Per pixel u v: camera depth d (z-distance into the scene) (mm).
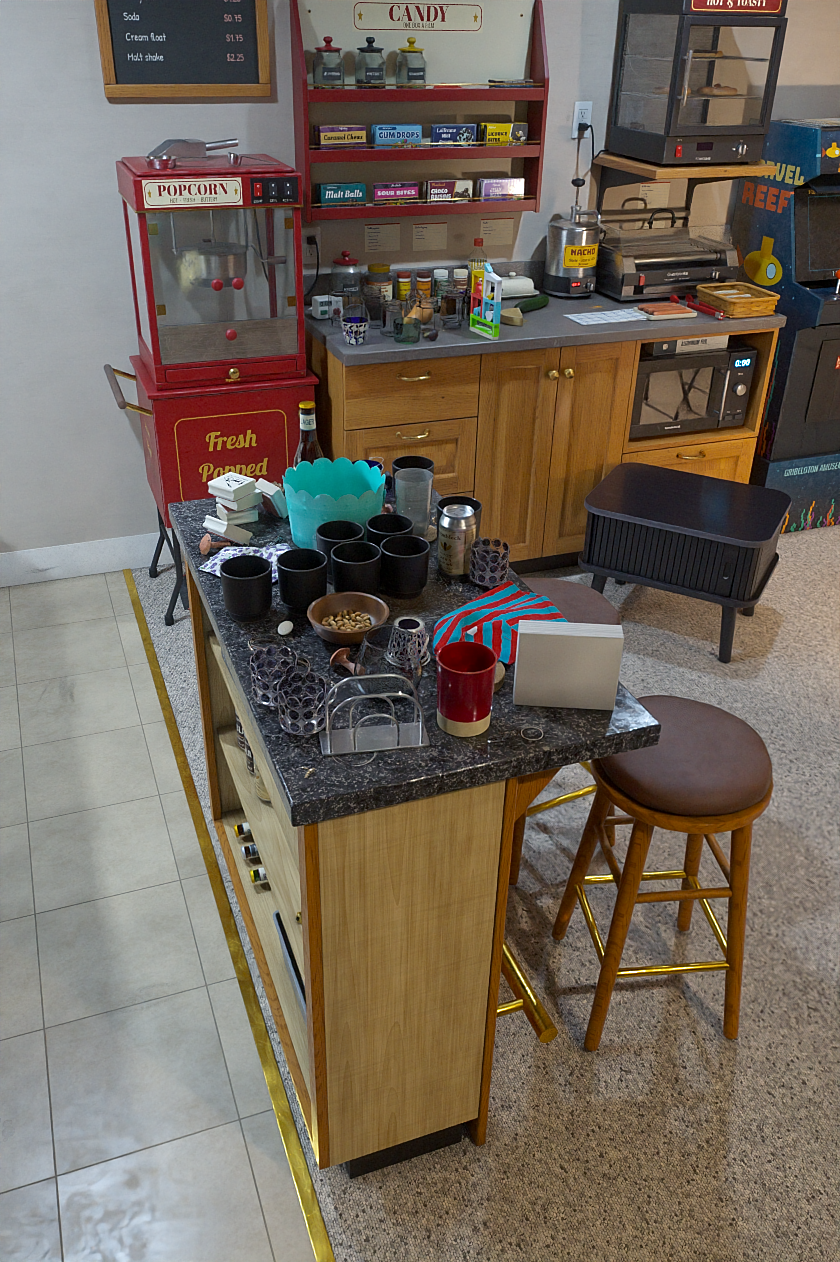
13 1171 1856
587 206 3783
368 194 3483
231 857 2397
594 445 3585
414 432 3320
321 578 1720
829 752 2958
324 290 3579
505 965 2006
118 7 2983
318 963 1521
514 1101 1994
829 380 3921
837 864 2567
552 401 3440
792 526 4197
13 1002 2169
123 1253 1738
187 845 2583
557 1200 1830
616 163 3560
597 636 1465
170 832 2622
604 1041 2114
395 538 1810
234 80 3177
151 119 3162
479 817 1489
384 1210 1809
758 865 2559
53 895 2431
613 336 3370
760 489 3437
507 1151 1907
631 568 3335
